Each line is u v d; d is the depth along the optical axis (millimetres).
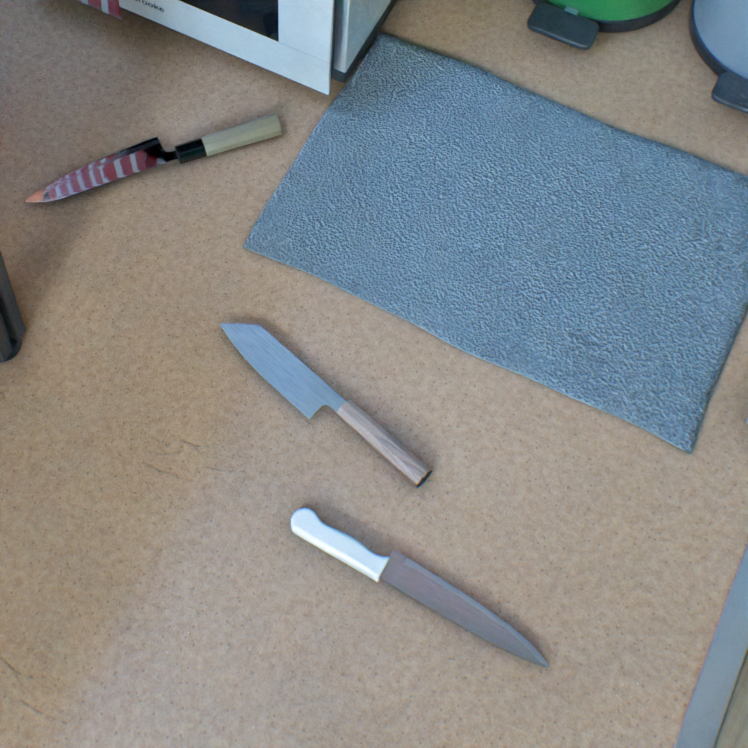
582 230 1924
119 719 1603
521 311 1860
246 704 1609
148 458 1768
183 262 1917
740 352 1829
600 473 1745
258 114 2046
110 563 1698
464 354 1835
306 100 2058
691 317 1850
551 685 1613
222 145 1996
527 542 1701
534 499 1729
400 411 1794
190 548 1706
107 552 1705
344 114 2036
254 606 1667
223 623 1657
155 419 1796
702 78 2063
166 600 1673
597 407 1788
